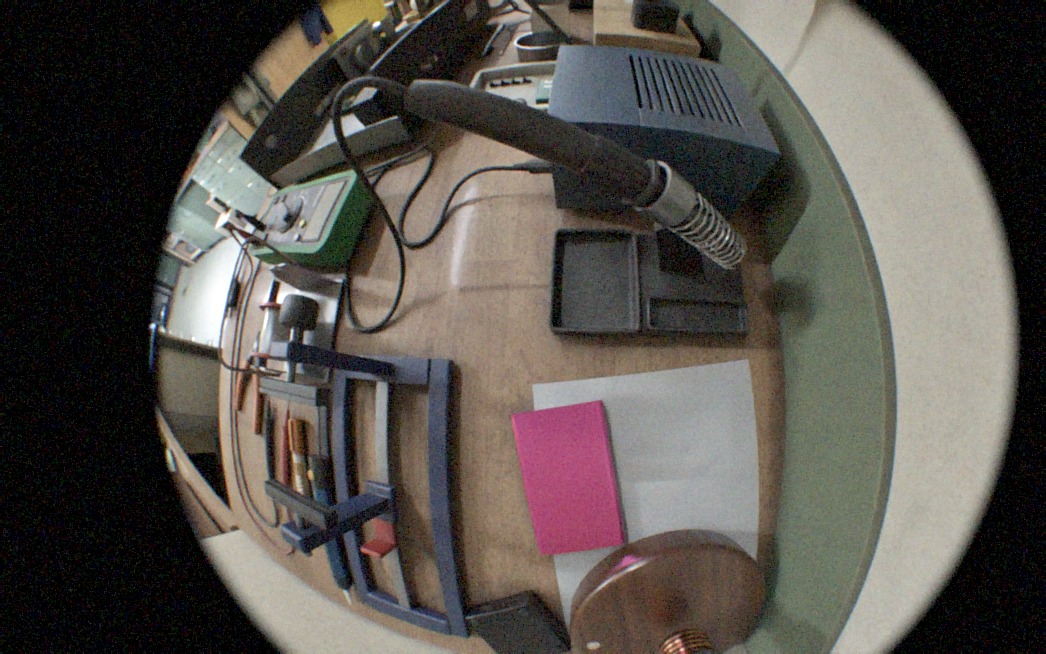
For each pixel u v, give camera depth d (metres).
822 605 0.095
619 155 0.101
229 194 0.747
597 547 0.171
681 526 0.183
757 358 0.206
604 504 0.177
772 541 0.178
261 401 0.188
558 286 0.206
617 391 0.200
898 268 0.099
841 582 0.090
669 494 0.187
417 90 0.063
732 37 0.180
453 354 0.204
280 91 0.546
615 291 0.206
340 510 0.122
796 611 0.116
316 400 0.095
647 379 0.202
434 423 0.183
